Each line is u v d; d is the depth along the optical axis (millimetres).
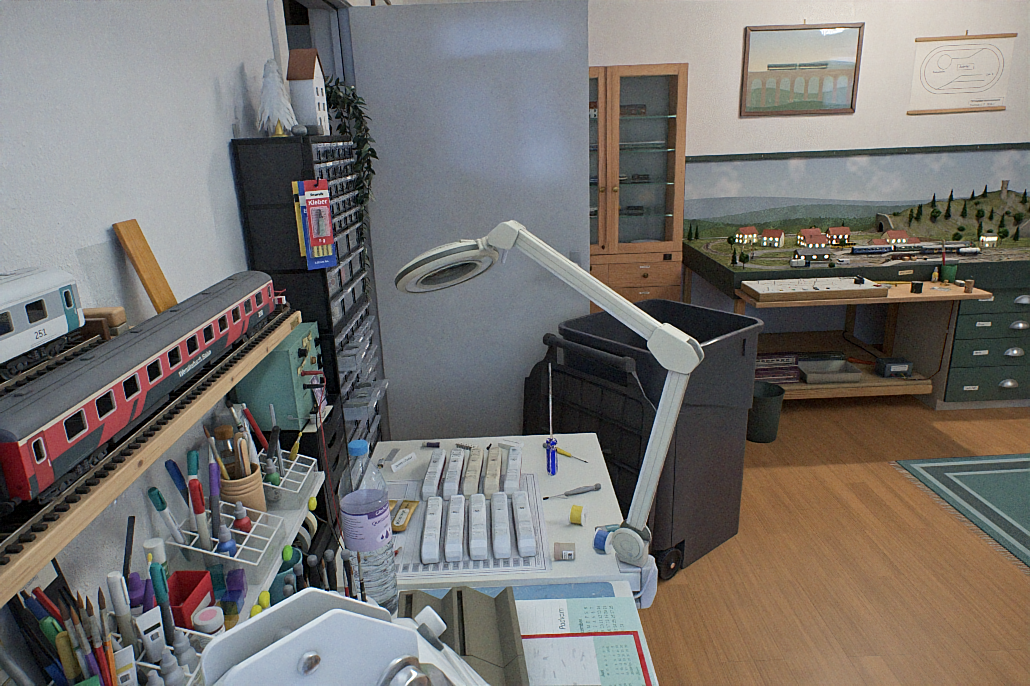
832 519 2711
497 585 1279
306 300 1425
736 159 4236
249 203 1365
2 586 494
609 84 3738
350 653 210
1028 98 4175
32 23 788
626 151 3902
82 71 879
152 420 744
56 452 565
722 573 2412
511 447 1720
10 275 665
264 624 204
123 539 927
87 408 609
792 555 2496
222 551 949
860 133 4221
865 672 1956
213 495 993
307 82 1464
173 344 769
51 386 591
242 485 1064
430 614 358
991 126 4220
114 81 951
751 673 1968
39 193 788
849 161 4265
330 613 203
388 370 2864
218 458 1057
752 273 3339
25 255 761
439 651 316
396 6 2461
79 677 663
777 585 2338
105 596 882
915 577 2350
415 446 1838
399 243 2711
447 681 250
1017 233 3824
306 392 1333
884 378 3681
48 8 817
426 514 1435
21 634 731
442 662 295
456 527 1383
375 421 1844
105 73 930
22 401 558
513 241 1232
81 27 881
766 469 3122
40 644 696
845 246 3864
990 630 2095
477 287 2779
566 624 1157
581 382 2333
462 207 2682
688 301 4438
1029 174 4305
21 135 762
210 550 962
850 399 3864
